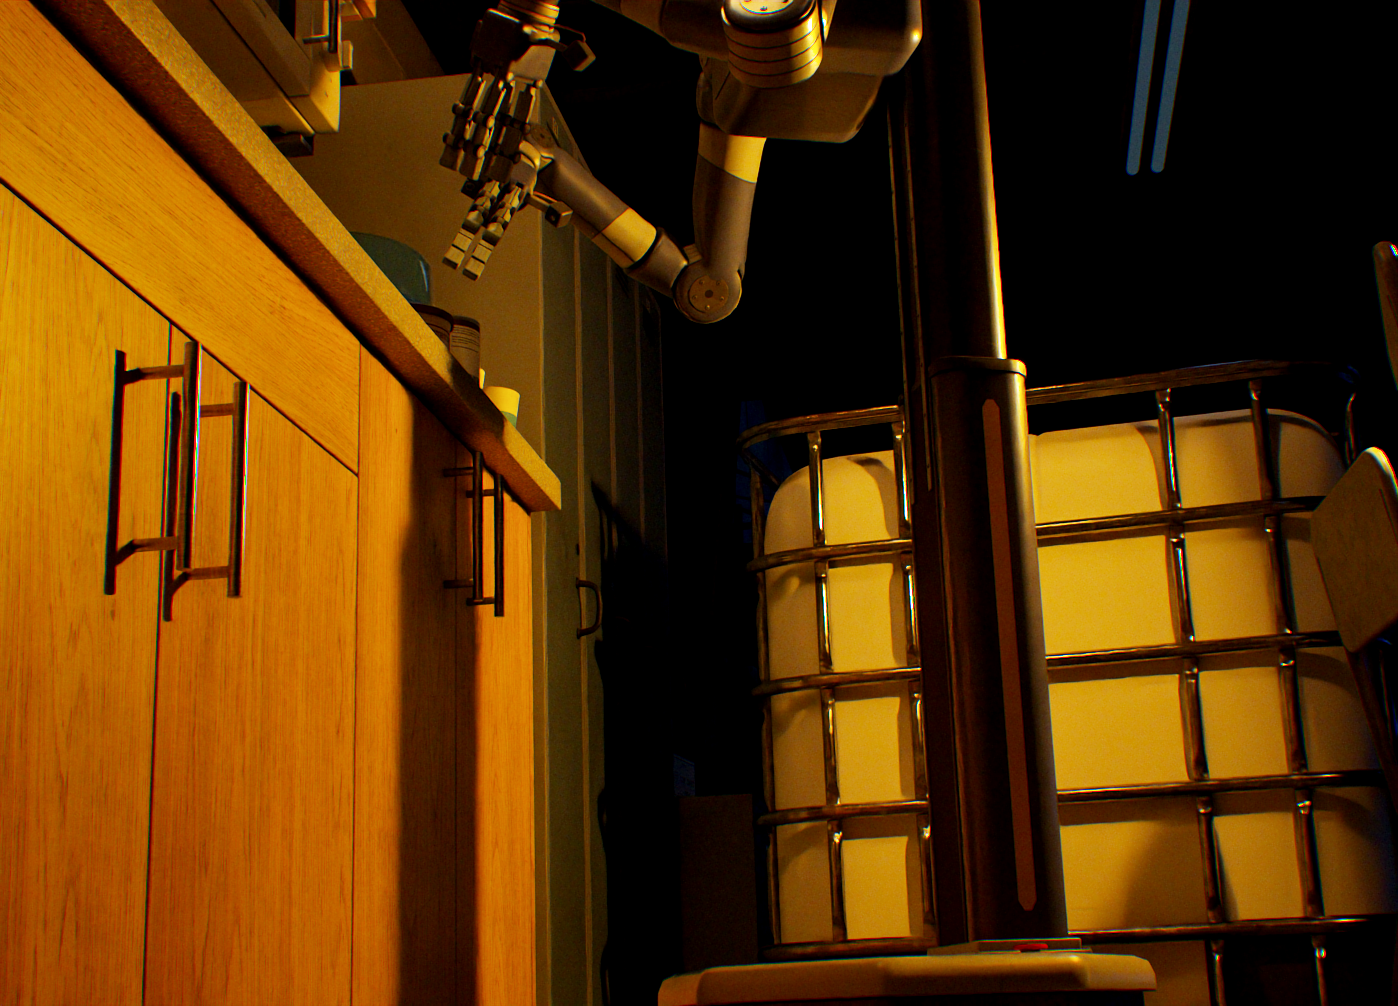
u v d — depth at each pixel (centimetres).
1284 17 480.6
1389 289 173.5
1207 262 658.6
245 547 161.6
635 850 382.9
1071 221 598.6
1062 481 319.9
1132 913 300.2
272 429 169.8
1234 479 311.8
